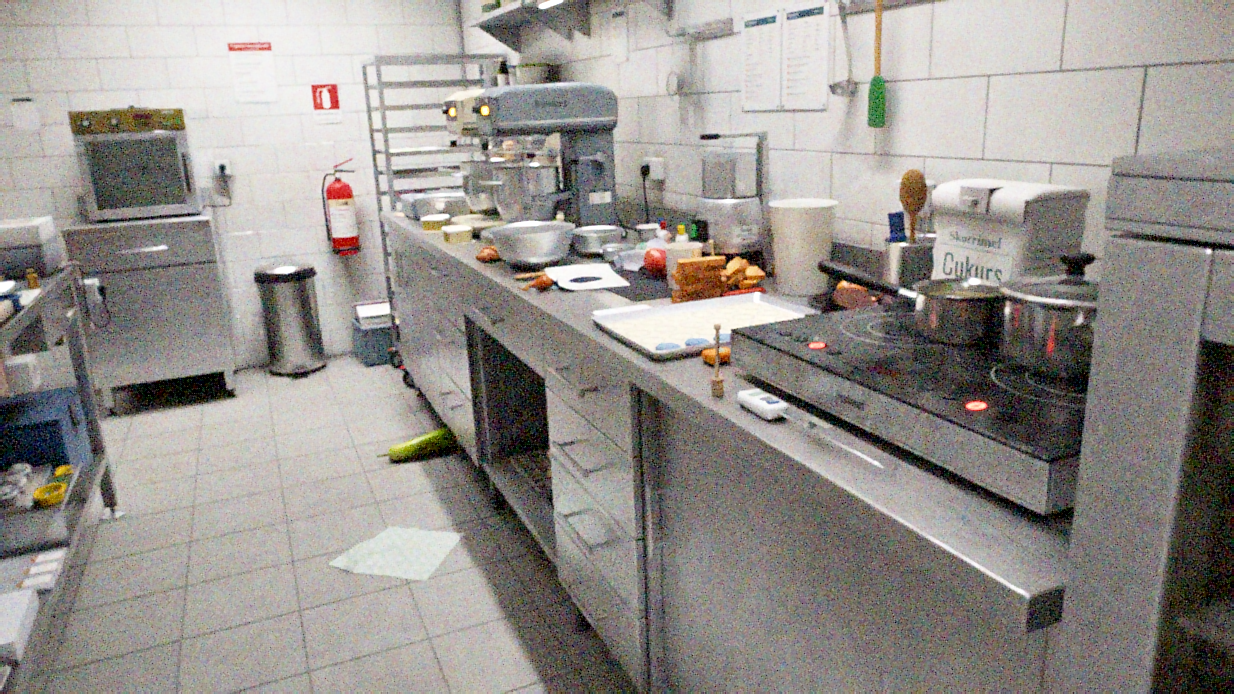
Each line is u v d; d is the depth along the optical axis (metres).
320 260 4.774
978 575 0.788
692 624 1.575
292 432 3.744
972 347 1.205
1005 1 1.491
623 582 1.748
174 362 4.068
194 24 4.270
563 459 2.000
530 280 2.196
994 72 1.534
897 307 1.449
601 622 1.917
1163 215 0.520
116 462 3.490
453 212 3.290
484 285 2.327
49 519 2.261
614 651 1.863
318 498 3.083
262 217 4.602
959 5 1.584
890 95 1.782
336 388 4.327
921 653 0.958
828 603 1.113
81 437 2.765
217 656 2.194
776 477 1.186
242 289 4.644
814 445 1.078
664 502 1.612
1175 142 1.258
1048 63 1.432
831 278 1.909
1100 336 0.571
